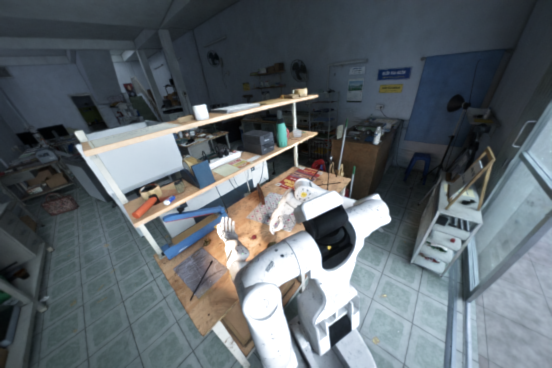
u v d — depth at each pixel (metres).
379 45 2.717
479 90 2.178
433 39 2.300
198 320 0.681
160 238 2.287
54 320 1.477
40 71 6.602
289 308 1.438
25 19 3.325
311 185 0.816
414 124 2.830
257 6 3.722
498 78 2.077
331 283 0.497
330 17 2.966
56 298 1.657
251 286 0.377
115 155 1.862
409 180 2.914
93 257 2.090
